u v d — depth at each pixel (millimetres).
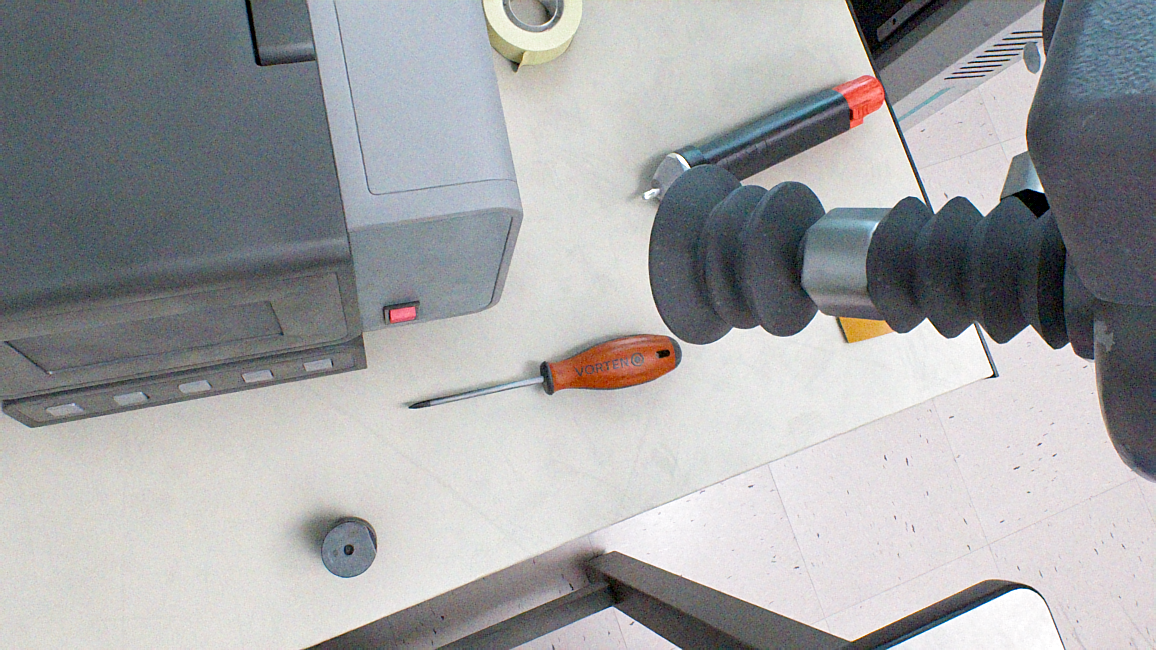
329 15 363
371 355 489
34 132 321
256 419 473
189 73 334
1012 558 1517
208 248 326
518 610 1355
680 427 515
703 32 557
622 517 500
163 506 458
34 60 325
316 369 455
